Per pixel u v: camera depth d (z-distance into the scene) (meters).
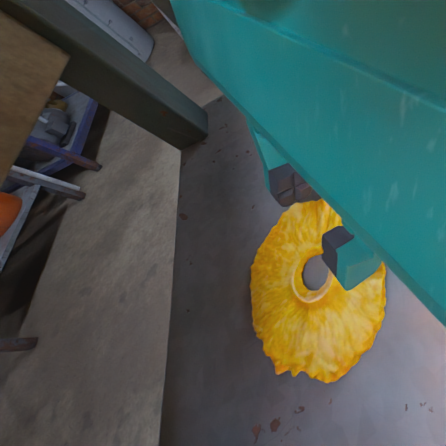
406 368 0.119
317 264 0.155
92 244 1.404
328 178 0.065
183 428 0.137
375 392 0.118
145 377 0.971
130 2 2.521
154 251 1.244
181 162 0.240
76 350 1.121
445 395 0.111
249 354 0.143
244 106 0.100
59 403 1.033
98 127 2.014
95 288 1.250
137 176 1.565
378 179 0.051
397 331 0.126
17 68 0.137
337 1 0.050
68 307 1.247
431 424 0.108
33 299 1.345
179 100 0.228
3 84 0.128
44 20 0.153
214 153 0.231
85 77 0.179
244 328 0.150
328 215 0.158
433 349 0.119
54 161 1.639
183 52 2.171
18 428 1.038
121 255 1.299
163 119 0.218
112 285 1.226
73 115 1.877
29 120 0.130
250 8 0.081
